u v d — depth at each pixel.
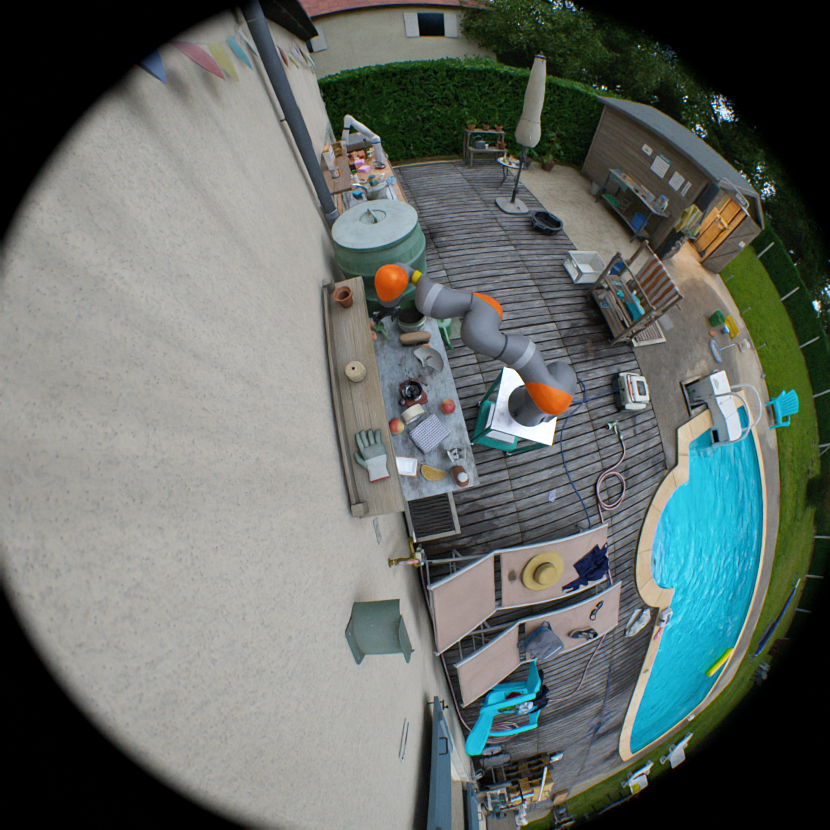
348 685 0.412
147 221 0.169
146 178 0.126
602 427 2.153
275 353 0.617
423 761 0.424
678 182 1.238
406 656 0.504
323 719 0.256
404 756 0.354
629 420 2.105
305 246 0.963
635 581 1.719
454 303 0.881
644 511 1.890
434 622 1.245
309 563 0.526
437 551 2.027
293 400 0.681
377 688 0.530
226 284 0.413
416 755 0.424
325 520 0.690
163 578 0.165
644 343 2.227
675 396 2.099
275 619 0.329
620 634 1.577
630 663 1.402
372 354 1.062
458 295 0.876
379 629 0.576
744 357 2.038
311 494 0.654
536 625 1.538
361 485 0.955
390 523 1.540
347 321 1.108
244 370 0.467
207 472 0.311
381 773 0.216
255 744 0.096
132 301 0.182
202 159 0.239
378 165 1.962
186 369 0.299
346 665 0.459
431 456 1.355
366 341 1.077
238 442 0.409
